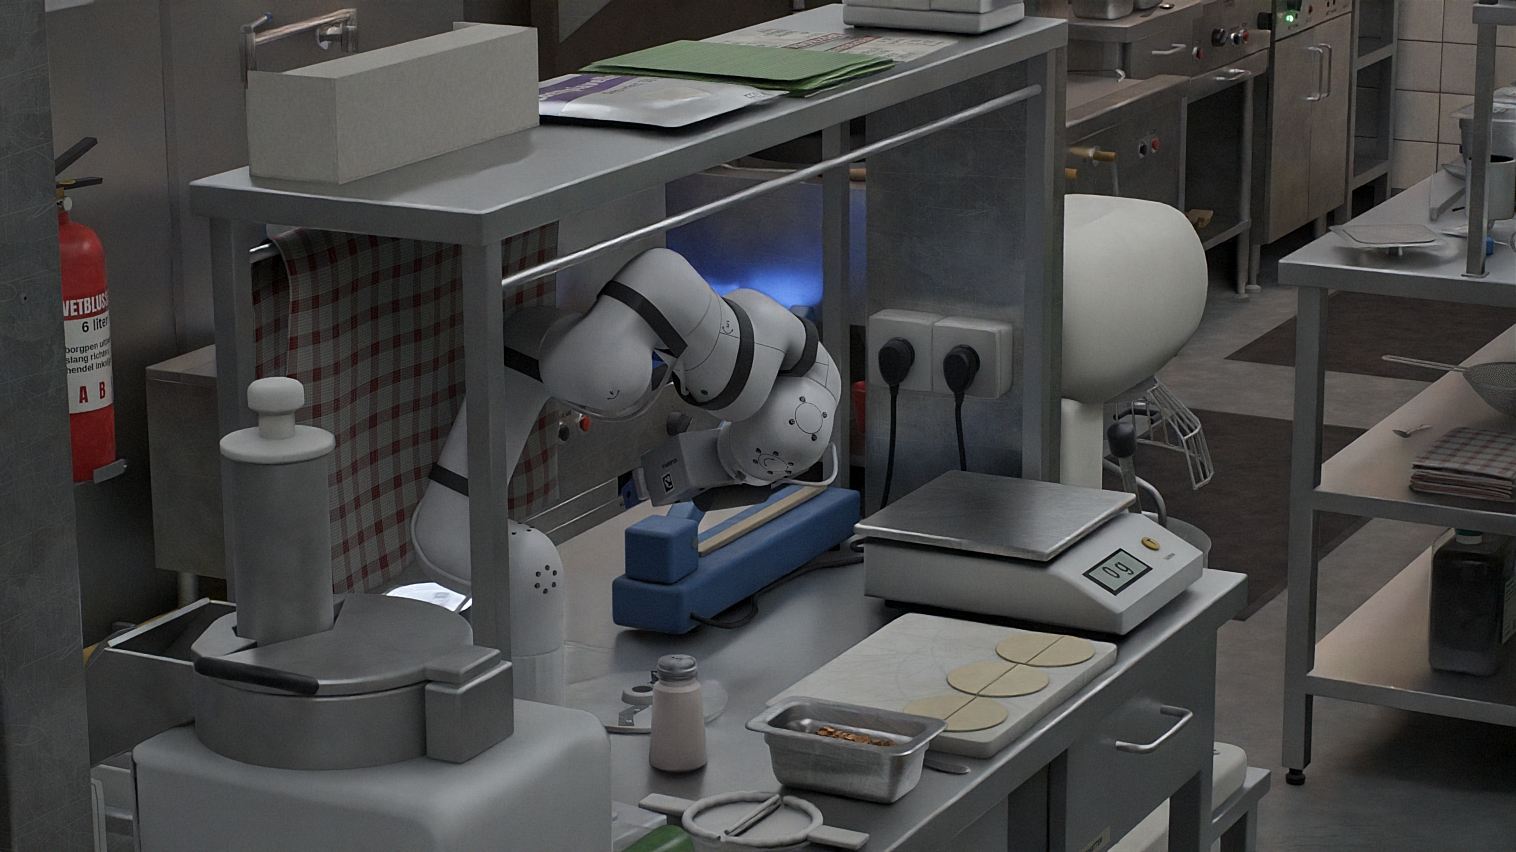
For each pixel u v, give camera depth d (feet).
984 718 11.212
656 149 10.209
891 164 13.290
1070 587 12.158
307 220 9.593
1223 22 29.174
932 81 11.784
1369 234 18.528
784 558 12.823
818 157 23.327
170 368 20.045
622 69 11.445
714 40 12.314
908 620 12.242
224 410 9.959
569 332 10.263
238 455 8.705
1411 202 19.871
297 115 9.709
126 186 20.109
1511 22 17.513
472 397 9.537
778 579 12.842
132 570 20.578
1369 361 28.522
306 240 10.137
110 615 20.439
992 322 13.195
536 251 11.263
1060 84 13.125
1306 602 18.796
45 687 8.098
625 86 10.946
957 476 13.115
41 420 7.973
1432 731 19.926
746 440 10.796
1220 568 22.973
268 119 9.760
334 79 9.621
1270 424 26.578
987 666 11.716
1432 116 33.751
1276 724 20.056
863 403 23.451
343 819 8.472
